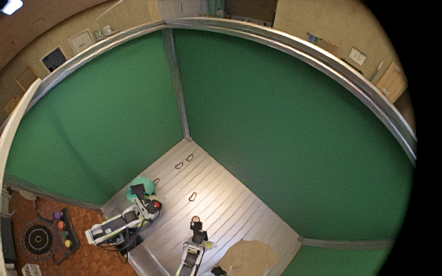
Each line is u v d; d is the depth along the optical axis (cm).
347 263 18.7
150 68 55.6
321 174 32.9
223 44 35.0
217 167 103.9
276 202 69.5
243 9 557.2
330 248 35.5
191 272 41.4
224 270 61.0
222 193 92.7
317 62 16.0
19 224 144.3
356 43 89.3
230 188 93.8
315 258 40.3
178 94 75.4
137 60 48.5
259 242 69.8
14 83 222.7
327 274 24.4
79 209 173.3
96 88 44.0
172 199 94.3
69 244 127.4
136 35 37.3
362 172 17.7
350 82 12.3
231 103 52.4
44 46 249.9
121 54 41.9
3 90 190.0
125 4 127.5
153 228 83.8
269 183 65.0
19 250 105.9
